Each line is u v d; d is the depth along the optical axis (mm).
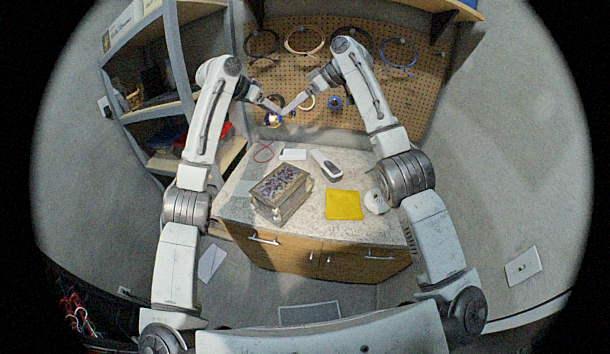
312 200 702
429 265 174
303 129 941
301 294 1158
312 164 865
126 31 212
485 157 375
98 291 296
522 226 199
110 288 450
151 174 889
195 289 191
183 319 125
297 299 1128
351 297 1137
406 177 230
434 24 383
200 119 238
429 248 183
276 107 438
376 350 95
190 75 741
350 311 1054
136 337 391
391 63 582
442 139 651
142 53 549
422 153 237
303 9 483
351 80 273
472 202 427
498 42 194
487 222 339
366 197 660
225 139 1010
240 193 716
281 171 608
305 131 948
